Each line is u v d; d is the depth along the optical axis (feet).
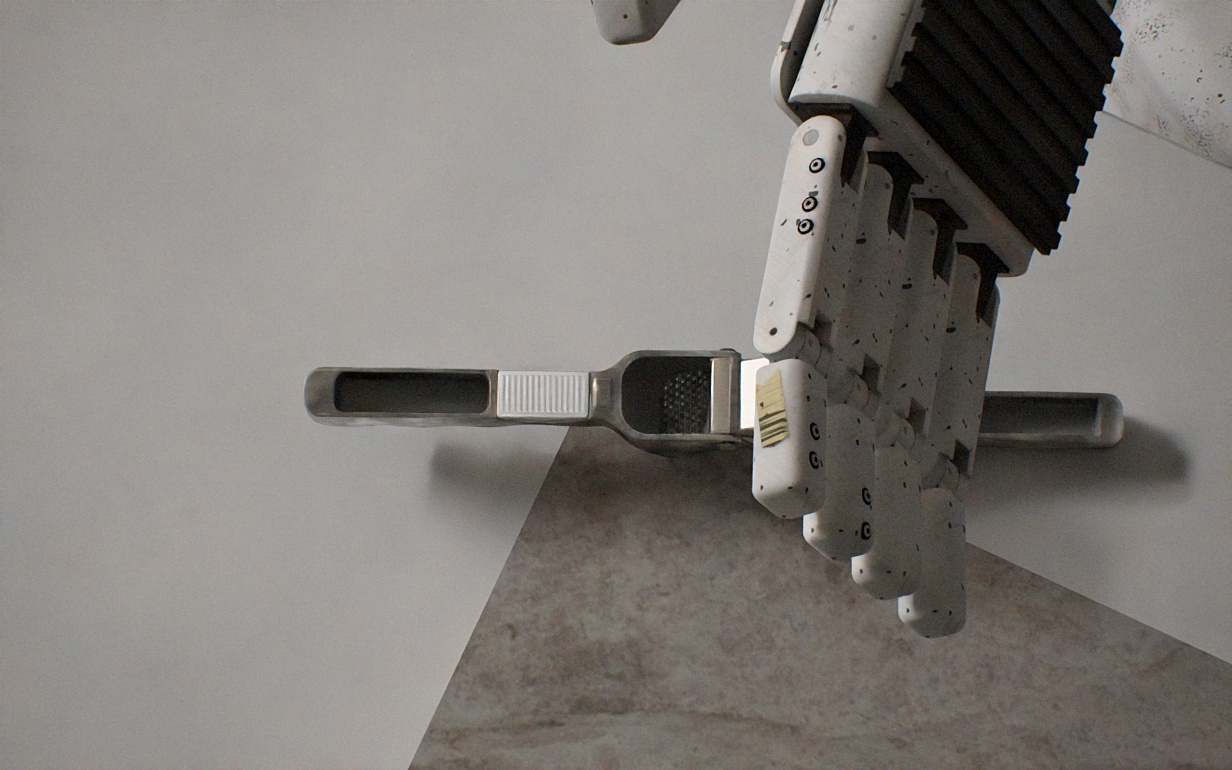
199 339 2.986
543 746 2.899
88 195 3.017
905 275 2.286
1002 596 2.937
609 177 3.029
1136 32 4.602
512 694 2.909
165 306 2.993
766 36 3.064
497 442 2.969
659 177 3.030
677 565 2.939
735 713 2.908
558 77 3.051
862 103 2.206
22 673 2.912
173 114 3.036
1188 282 3.015
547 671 2.914
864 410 2.213
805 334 2.154
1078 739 2.908
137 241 3.007
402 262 3.007
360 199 3.020
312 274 3.003
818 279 2.164
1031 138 2.328
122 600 2.929
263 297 2.997
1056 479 2.970
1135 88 4.692
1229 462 2.976
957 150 2.264
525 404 2.880
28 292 2.994
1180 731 2.912
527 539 2.942
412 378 2.912
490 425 2.908
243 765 2.896
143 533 2.944
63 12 3.058
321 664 2.919
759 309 2.169
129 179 3.021
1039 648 2.927
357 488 2.957
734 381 2.881
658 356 2.891
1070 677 2.921
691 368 2.932
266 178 3.023
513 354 2.988
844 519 2.139
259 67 3.049
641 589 2.933
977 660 2.923
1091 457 2.975
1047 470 2.972
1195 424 2.984
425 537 2.947
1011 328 3.002
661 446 2.896
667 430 2.950
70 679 2.912
